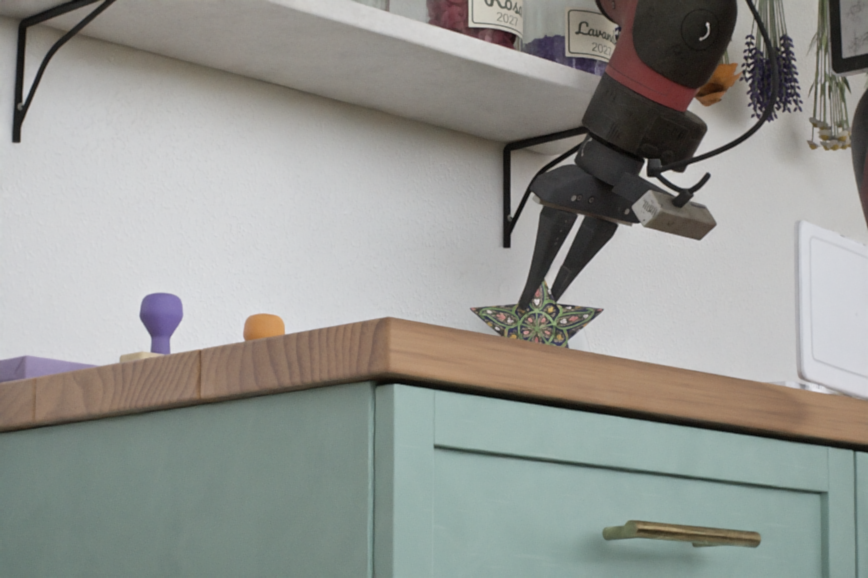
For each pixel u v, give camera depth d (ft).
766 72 8.609
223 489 5.051
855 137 7.355
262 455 4.975
